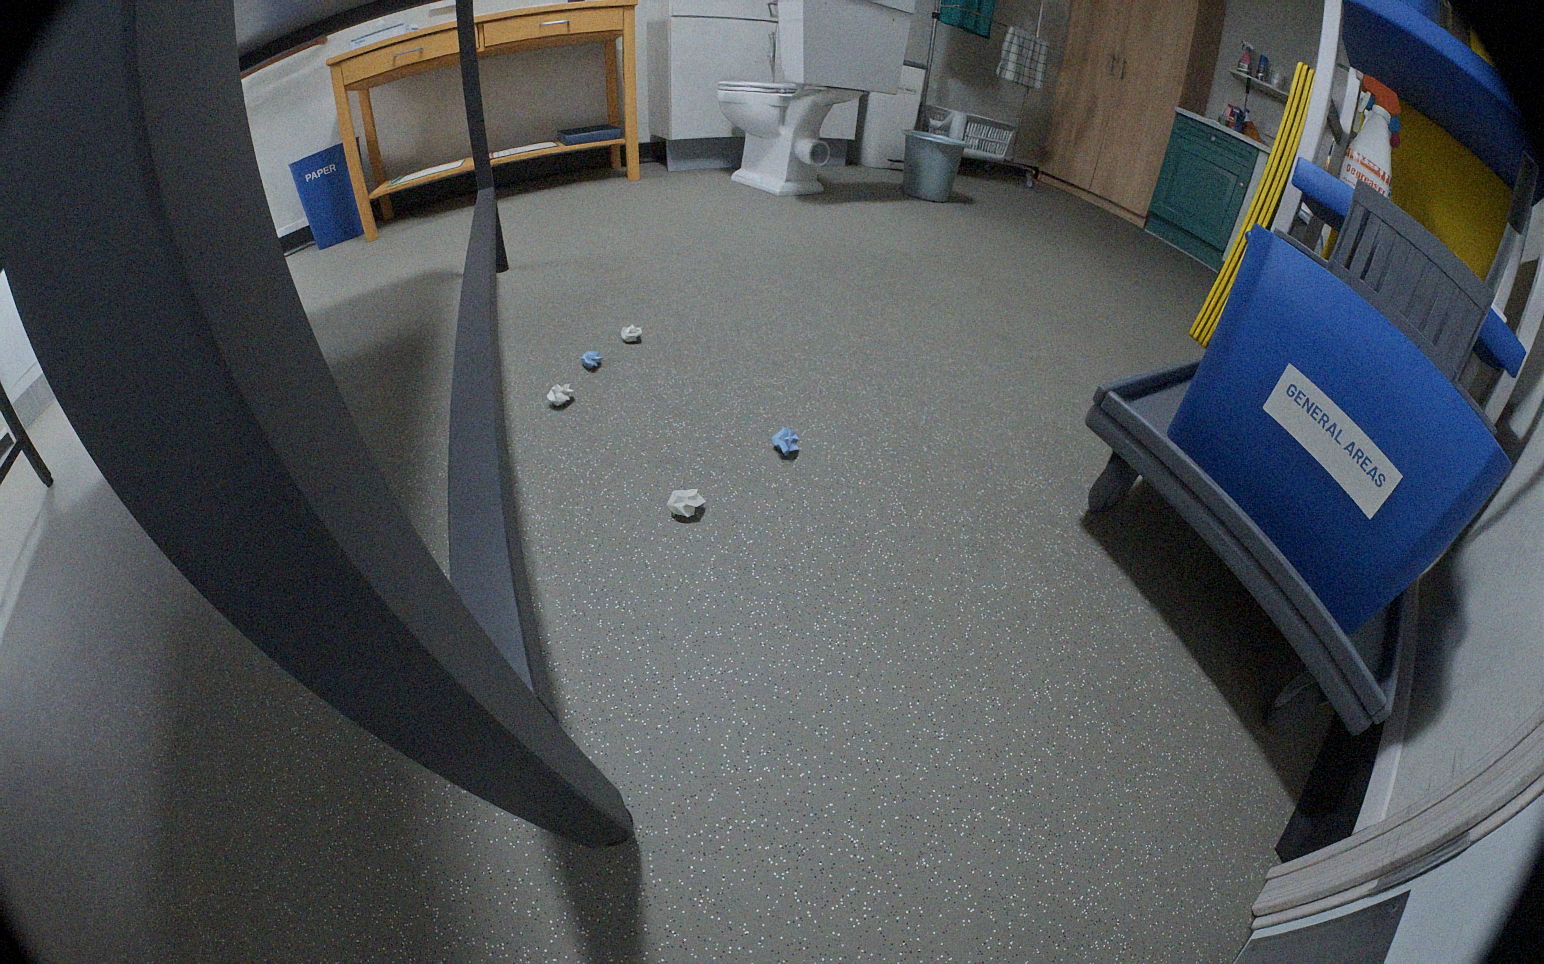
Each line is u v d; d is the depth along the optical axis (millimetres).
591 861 322
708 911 303
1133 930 261
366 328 909
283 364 60
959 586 518
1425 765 135
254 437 51
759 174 1686
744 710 420
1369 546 238
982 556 547
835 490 608
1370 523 235
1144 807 340
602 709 411
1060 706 420
